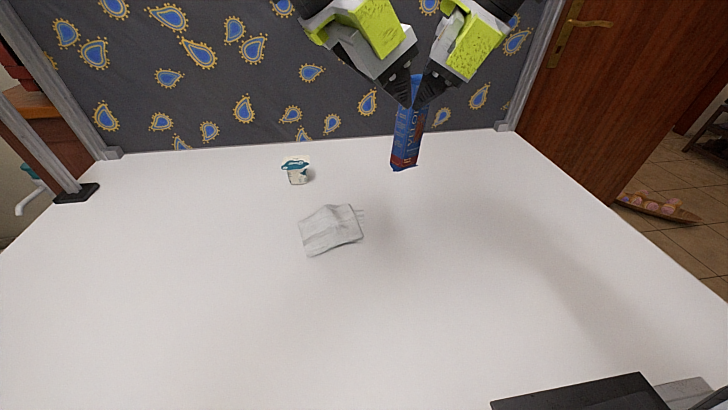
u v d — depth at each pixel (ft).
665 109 4.254
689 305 1.427
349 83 2.400
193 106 2.320
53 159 1.866
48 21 1.833
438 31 0.934
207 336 1.290
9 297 1.431
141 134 2.401
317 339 1.284
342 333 1.306
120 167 2.332
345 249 1.687
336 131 2.673
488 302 1.431
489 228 1.830
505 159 2.475
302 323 1.340
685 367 1.207
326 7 0.695
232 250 1.674
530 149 2.612
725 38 3.645
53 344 1.258
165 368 1.188
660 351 1.256
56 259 1.614
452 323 1.346
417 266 1.597
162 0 1.855
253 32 2.051
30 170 3.366
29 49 1.840
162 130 2.407
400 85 0.778
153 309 1.388
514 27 2.317
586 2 3.038
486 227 1.837
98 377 1.160
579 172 4.831
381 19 0.560
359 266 1.594
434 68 0.781
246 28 2.029
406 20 2.158
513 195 2.092
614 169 4.951
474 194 2.098
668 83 3.947
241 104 2.371
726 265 4.802
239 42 2.078
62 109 2.099
